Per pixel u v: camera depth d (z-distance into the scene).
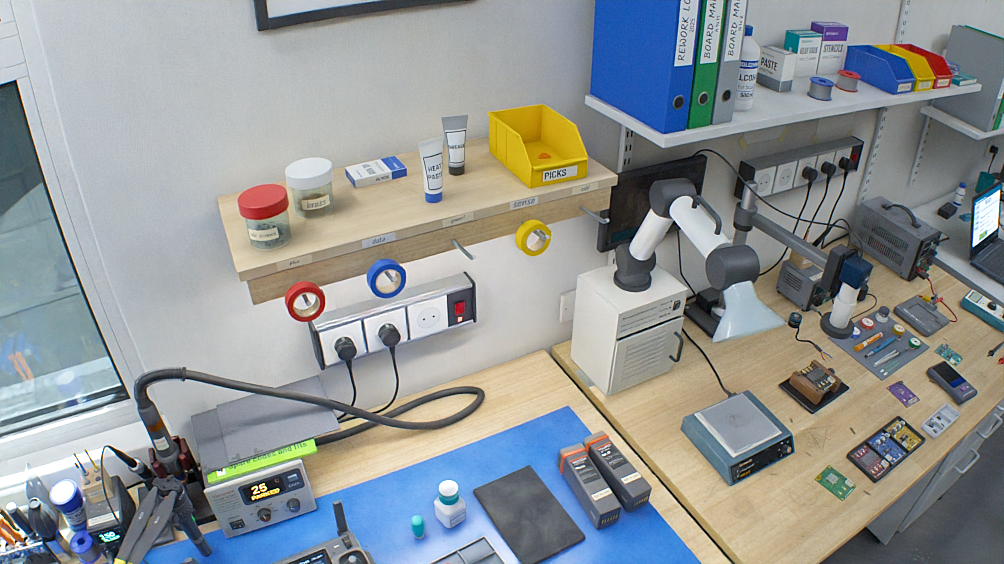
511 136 1.044
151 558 1.077
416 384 1.463
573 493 1.236
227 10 0.877
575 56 1.203
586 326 1.454
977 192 2.359
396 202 0.995
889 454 1.263
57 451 1.165
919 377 1.466
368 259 0.933
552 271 1.475
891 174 2.015
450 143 1.037
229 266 1.100
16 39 0.791
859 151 1.754
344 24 0.975
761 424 1.297
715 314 1.654
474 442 1.348
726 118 1.116
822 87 1.250
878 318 1.653
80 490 1.174
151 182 0.956
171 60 0.875
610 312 1.345
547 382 1.498
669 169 1.404
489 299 1.430
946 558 1.778
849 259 1.256
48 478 1.120
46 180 0.927
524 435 1.363
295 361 1.274
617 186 1.358
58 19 0.755
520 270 1.428
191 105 0.926
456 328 1.430
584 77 1.238
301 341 1.256
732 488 1.232
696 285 1.766
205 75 0.913
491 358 1.532
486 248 1.351
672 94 1.029
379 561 1.109
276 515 1.156
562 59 1.194
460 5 1.046
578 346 1.514
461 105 1.151
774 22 1.391
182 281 1.070
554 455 1.317
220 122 0.963
